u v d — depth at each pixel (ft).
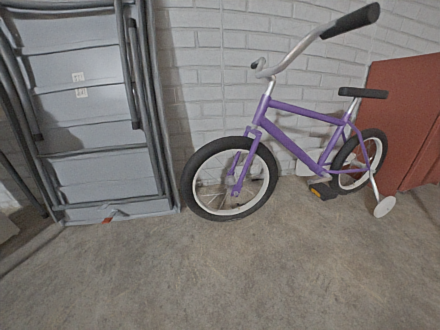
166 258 1.577
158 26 1.646
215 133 2.465
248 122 2.497
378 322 0.969
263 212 2.231
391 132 2.232
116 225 1.990
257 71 1.505
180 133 2.357
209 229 1.957
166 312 1.119
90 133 1.642
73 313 1.031
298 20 1.919
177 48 1.820
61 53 1.303
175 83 2.002
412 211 2.044
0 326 0.946
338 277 1.330
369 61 2.391
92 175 1.800
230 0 1.661
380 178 2.495
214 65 2.001
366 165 2.088
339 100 2.649
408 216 1.959
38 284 1.195
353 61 2.344
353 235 1.764
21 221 1.929
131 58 1.494
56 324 0.957
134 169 1.898
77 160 1.700
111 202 1.831
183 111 2.201
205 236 1.855
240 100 2.314
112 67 1.479
